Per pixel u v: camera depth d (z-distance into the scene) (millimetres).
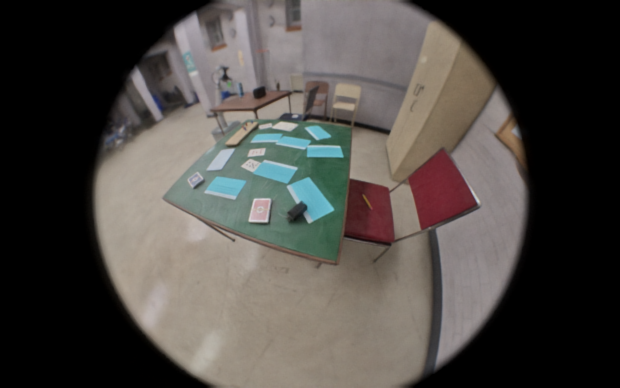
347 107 1802
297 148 636
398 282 820
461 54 365
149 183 1475
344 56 1497
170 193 457
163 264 813
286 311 727
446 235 826
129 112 4142
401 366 429
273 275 879
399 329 605
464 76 458
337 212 416
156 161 1872
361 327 649
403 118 1339
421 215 518
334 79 1842
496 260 351
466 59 368
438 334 474
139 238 917
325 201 441
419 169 615
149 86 4652
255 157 594
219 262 905
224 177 513
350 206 731
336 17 1050
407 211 1220
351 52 1419
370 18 940
